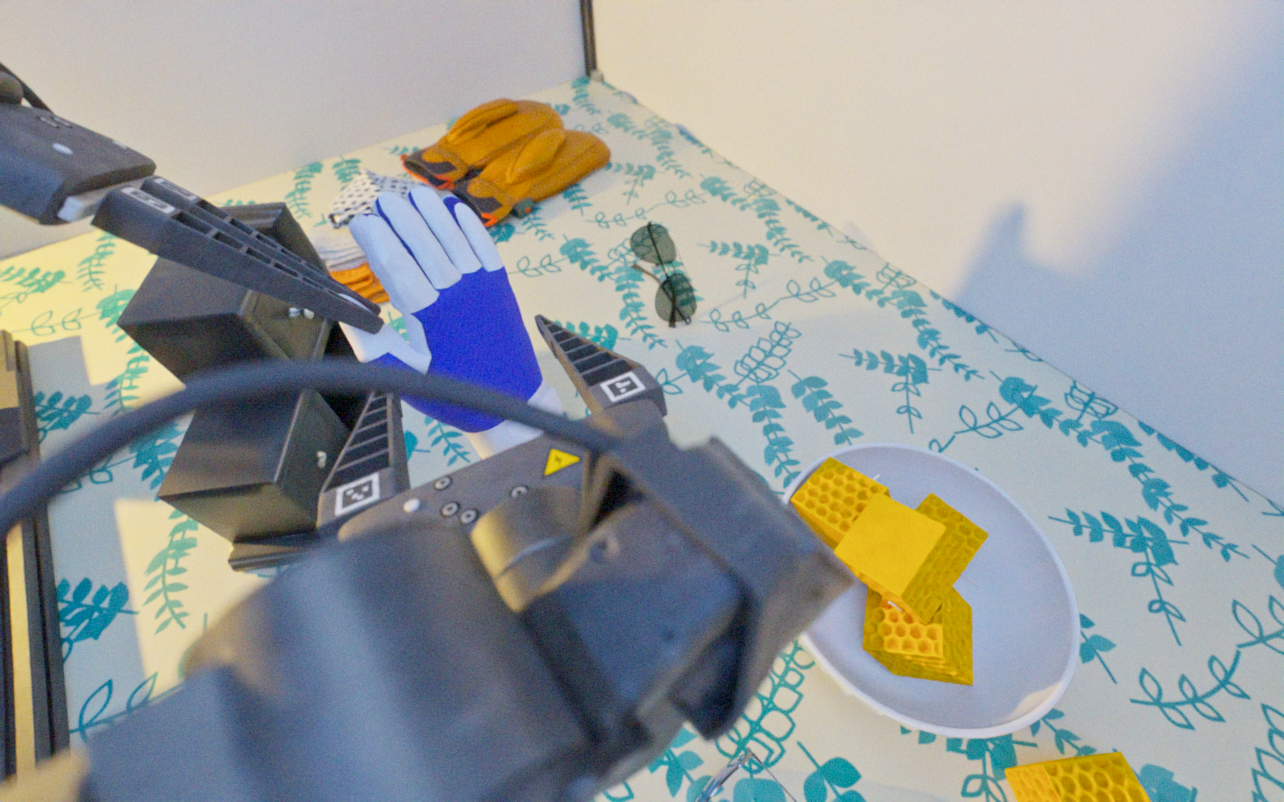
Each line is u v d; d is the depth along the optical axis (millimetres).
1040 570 456
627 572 129
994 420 627
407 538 105
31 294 749
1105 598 508
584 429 123
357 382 107
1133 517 556
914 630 409
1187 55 463
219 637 91
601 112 1063
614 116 1053
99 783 78
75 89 734
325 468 536
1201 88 465
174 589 512
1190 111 476
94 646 484
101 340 700
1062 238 599
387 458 275
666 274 724
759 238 828
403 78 951
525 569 177
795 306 739
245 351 463
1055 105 548
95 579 518
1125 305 583
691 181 920
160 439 611
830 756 434
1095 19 496
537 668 103
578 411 634
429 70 968
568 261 795
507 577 178
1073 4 503
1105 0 485
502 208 828
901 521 403
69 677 470
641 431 130
